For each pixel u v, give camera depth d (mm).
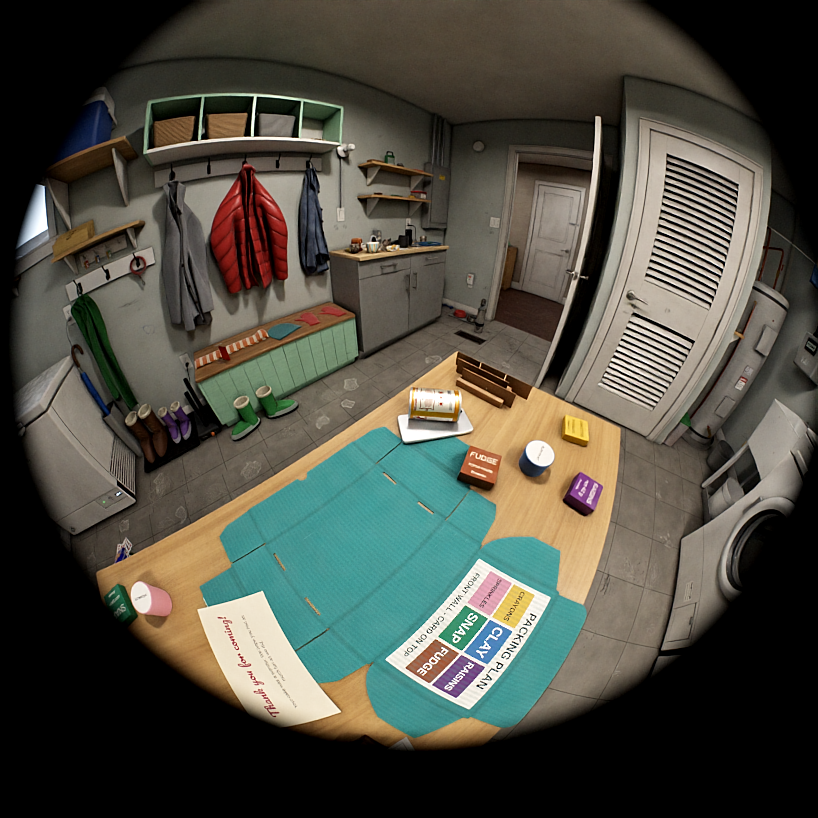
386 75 1043
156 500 581
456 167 2282
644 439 1169
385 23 478
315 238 1462
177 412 986
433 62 870
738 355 656
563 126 1352
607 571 514
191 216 807
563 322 1410
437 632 152
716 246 547
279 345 1303
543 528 288
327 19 380
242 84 600
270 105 749
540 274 3776
